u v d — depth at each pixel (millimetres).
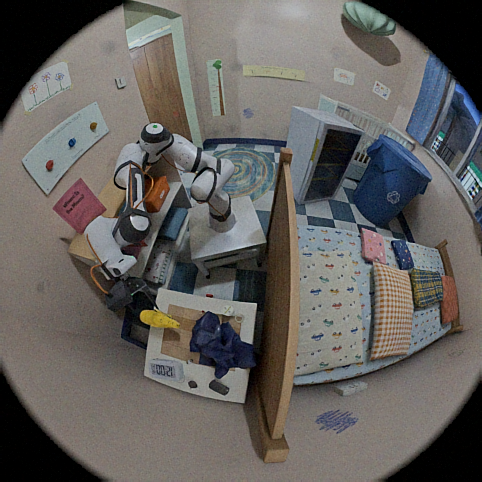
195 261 858
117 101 462
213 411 312
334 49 530
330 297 517
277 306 421
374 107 1041
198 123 1701
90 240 287
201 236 894
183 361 452
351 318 475
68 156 327
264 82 1225
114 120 526
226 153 1985
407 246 701
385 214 1164
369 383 392
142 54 631
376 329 481
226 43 715
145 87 1186
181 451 104
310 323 492
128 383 311
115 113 504
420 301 506
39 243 266
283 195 497
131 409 185
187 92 1252
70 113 211
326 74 916
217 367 394
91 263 496
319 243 772
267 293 726
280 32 507
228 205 771
